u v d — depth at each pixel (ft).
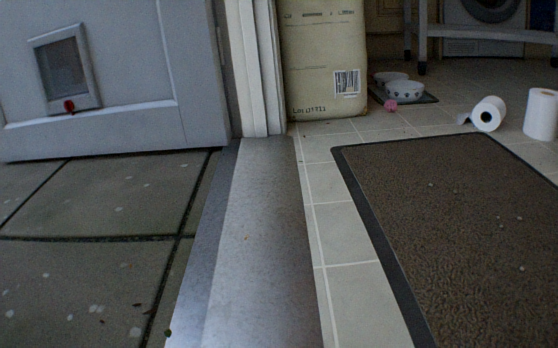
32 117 2.661
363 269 1.350
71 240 1.726
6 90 2.545
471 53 5.327
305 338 1.054
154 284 1.382
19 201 2.174
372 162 2.168
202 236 1.645
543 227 1.330
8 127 2.690
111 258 1.557
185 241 1.646
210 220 1.753
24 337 1.053
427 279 1.216
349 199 1.843
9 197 2.250
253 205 1.832
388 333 1.042
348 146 2.447
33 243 1.687
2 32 2.274
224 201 1.897
